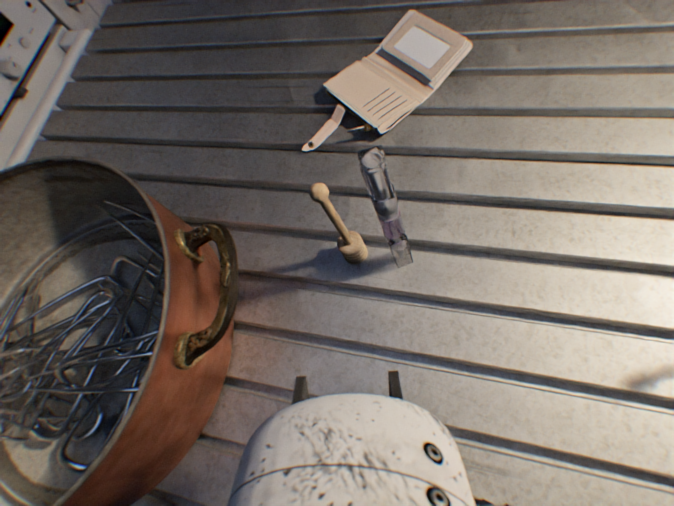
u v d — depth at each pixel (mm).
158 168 446
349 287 352
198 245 303
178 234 305
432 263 335
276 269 367
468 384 296
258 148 439
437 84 395
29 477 347
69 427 356
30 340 365
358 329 330
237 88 462
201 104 466
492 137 365
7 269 416
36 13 617
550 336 295
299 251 368
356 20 458
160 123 471
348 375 318
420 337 316
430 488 110
